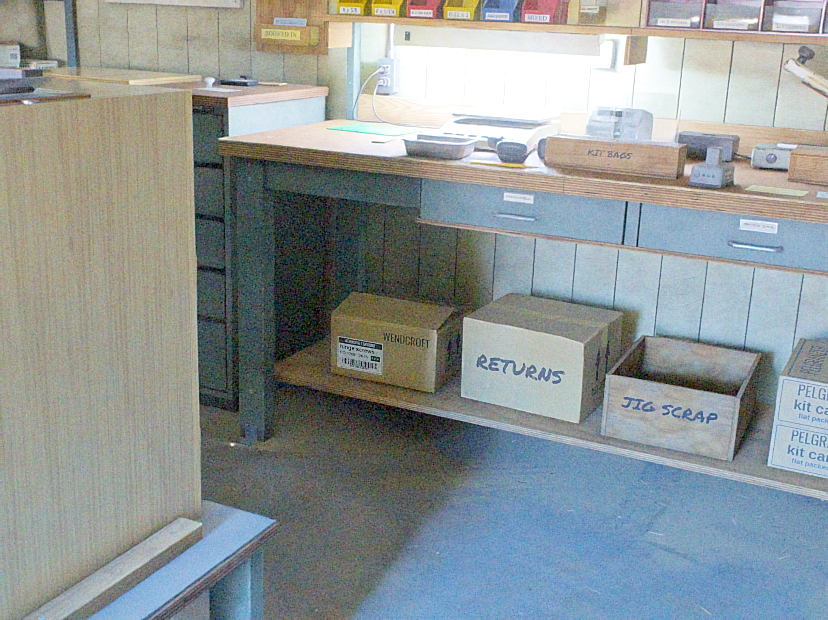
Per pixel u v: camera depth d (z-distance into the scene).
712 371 3.001
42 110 1.334
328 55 3.506
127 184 1.499
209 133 3.086
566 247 3.299
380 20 3.130
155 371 1.623
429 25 3.066
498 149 2.633
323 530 2.632
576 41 2.929
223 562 1.668
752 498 2.895
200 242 3.197
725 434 2.629
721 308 3.130
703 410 2.638
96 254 1.464
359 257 3.499
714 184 2.375
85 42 3.944
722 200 2.336
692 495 2.899
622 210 2.488
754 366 2.830
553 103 3.206
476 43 3.059
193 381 1.716
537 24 2.924
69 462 1.480
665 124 3.021
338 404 3.453
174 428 1.690
